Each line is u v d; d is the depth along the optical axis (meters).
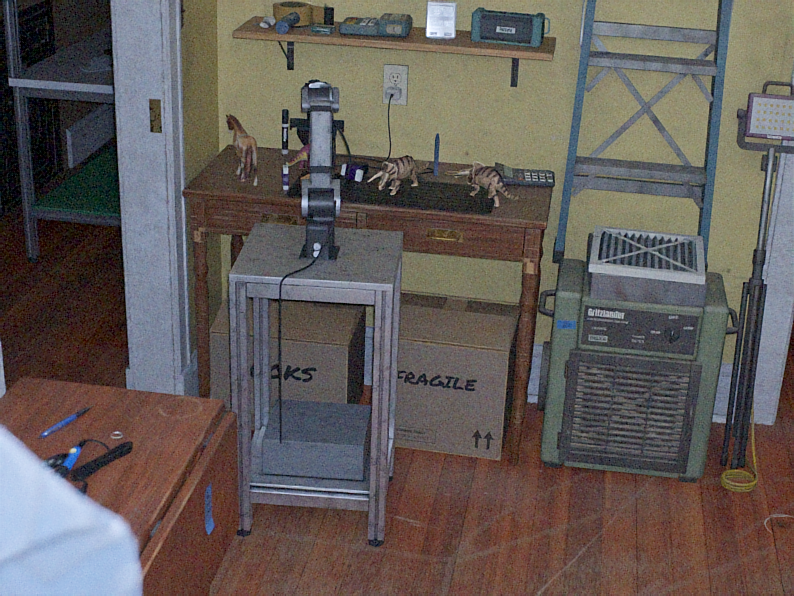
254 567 3.066
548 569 3.103
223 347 3.580
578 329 3.343
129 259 3.418
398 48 3.336
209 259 3.782
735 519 3.333
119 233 5.078
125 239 3.402
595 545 3.204
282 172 3.352
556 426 3.474
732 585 3.063
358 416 3.262
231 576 3.029
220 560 2.271
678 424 3.405
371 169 3.558
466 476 3.488
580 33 3.418
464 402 3.520
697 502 3.405
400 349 3.494
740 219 3.596
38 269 4.709
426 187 3.418
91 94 4.447
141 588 1.830
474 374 3.480
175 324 3.482
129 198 3.345
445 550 3.162
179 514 1.989
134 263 3.420
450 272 3.808
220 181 3.415
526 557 3.146
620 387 3.382
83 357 4.060
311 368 3.566
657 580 3.074
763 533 3.275
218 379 3.624
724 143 3.516
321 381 3.578
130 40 3.168
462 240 3.289
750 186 3.553
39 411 2.216
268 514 3.280
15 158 5.253
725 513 3.358
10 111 5.143
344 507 3.126
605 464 3.477
